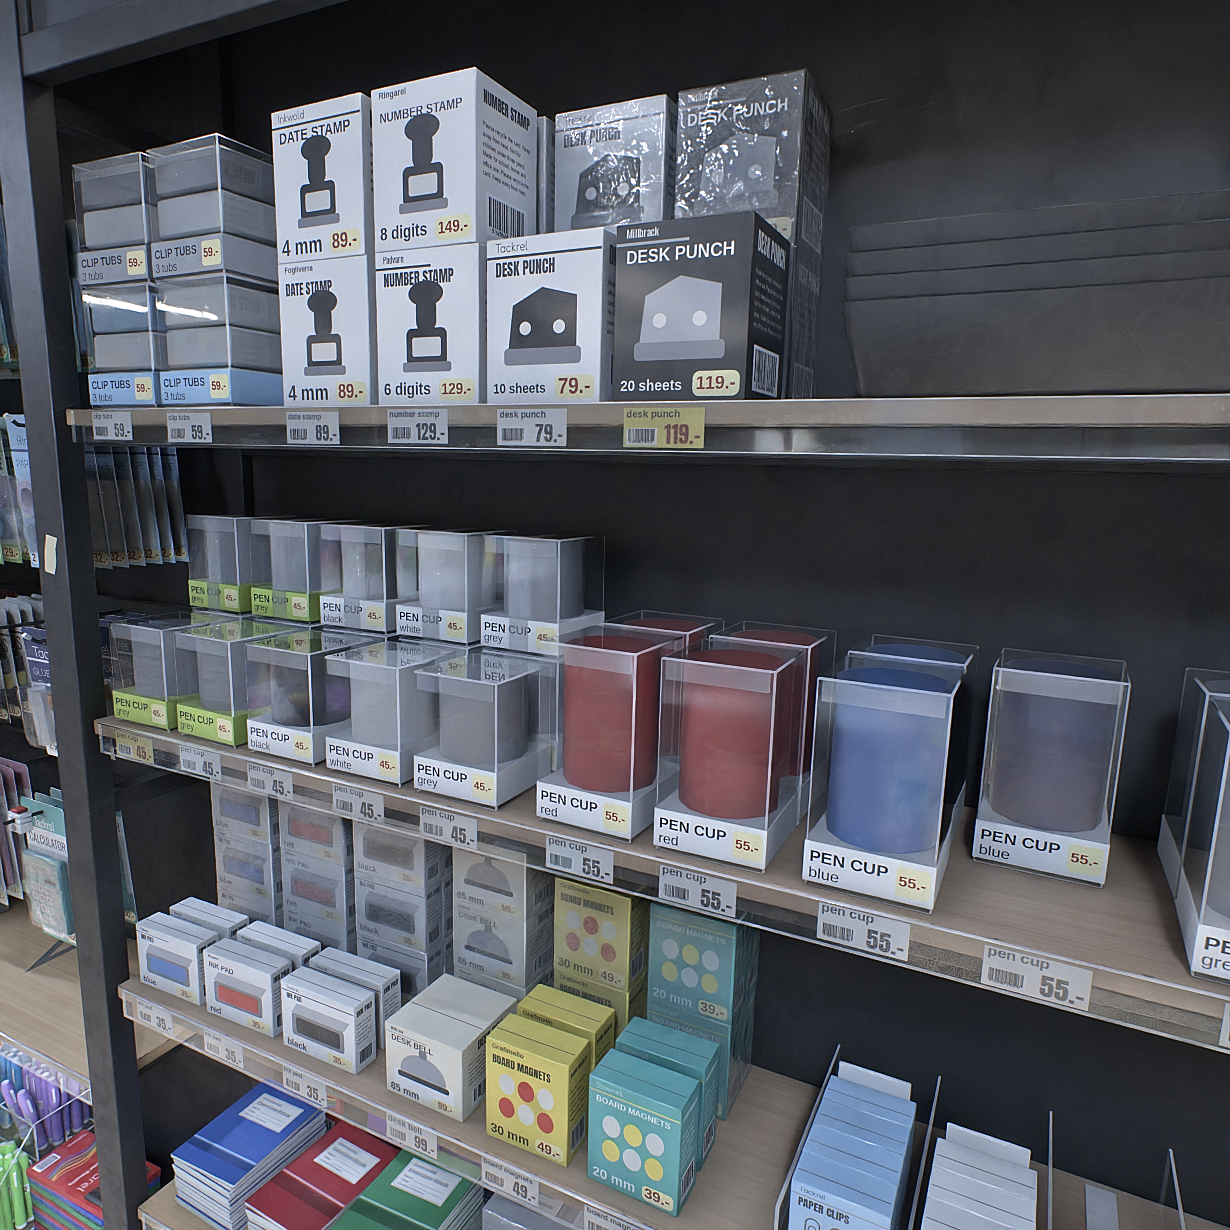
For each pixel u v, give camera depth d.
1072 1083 0.751
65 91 1.139
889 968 0.810
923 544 0.738
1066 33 0.638
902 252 0.489
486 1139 0.782
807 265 0.668
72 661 0.918
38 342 0.861
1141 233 0.438
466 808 0.721
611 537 0.873
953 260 0.480
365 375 0.715
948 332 0.488
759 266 0.571
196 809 1.245
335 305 0.718
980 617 0.727
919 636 0.752
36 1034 1.133
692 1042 0.769
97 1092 1.029
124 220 0.815
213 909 1.024
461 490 0.948
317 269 0.721
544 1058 0.744
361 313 0.707
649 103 0.671
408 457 0.953
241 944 0.951
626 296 0.600
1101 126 0.637
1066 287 0.456
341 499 1.029
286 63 0.968
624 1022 0.845
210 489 1.130
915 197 0.700
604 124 0.690
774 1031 0.875
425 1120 0.802
